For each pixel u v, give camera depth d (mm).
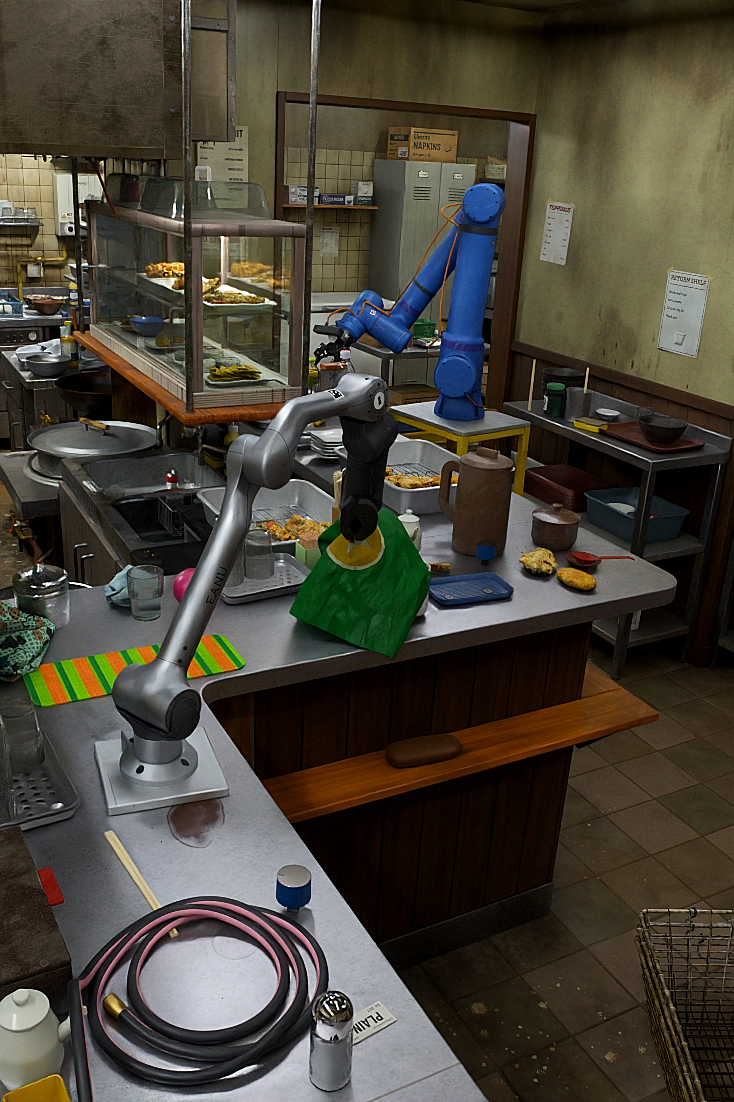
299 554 2036
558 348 4278
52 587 1695
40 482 3412
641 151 3679
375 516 1642
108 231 3084
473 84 4009
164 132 1256
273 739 1866
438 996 2217
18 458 3661
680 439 3605
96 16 1171
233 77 2802
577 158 3998
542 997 2227
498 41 3991
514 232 4387
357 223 7195
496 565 2114
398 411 3894
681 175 3523
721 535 3597
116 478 3260
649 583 2063
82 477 3041
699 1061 2028
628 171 3754
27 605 1697
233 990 999
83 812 1257
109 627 1749
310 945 1049
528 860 2363
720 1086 1928
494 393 4695
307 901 1096
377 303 3620
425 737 1981
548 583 2036
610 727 2131
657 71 3549
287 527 2248
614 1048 2099
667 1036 1853
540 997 2228
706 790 3024
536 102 4172
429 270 3630
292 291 2551
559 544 2199
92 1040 930
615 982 2278
